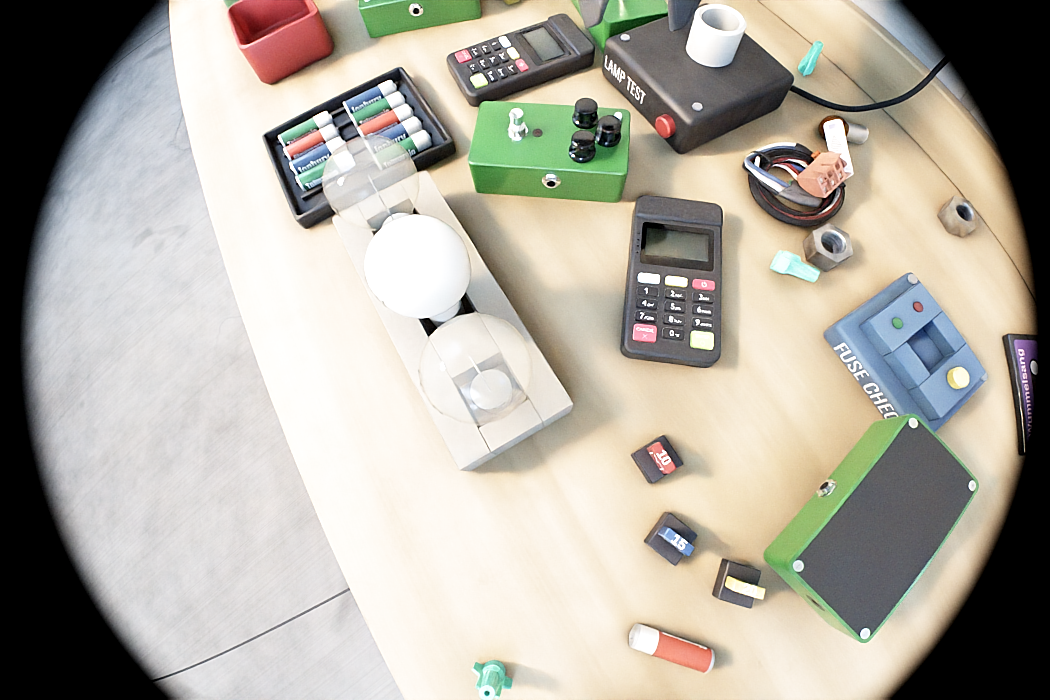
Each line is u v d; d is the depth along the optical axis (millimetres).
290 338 326
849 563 214
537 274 332
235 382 1267
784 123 369
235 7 397
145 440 1223
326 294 336
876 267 322
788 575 226
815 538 220
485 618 262
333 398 310
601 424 295
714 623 254
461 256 234
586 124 325
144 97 1720
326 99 402
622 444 291
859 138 349
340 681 1007
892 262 322
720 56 331
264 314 333
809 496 274
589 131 309
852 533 218
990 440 275
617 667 249
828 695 234
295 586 1084
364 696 994
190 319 1342
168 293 1378
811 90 381
